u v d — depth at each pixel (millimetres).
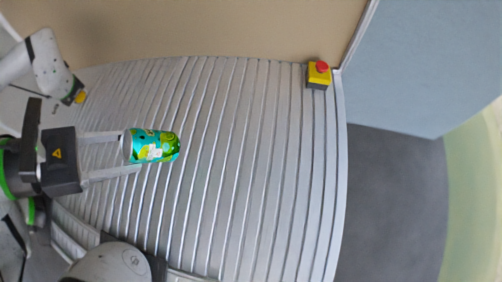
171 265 374
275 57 559
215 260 378
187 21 454
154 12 415
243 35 491
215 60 594
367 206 1098
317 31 422
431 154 1160
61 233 375
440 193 1013
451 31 309
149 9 402
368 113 1135
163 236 402
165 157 332
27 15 228
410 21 410
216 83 550
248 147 472
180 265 384
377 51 633
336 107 501
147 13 416
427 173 1106
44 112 625
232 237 397
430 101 771
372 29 538
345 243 1024
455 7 203
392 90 835
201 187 444
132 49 576
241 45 532
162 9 407
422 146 1200
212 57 593
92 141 260
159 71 593
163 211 436
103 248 180
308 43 472
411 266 836
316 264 356
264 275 358
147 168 469
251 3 379
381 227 1024
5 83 152
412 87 743
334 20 371
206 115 513
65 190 183
